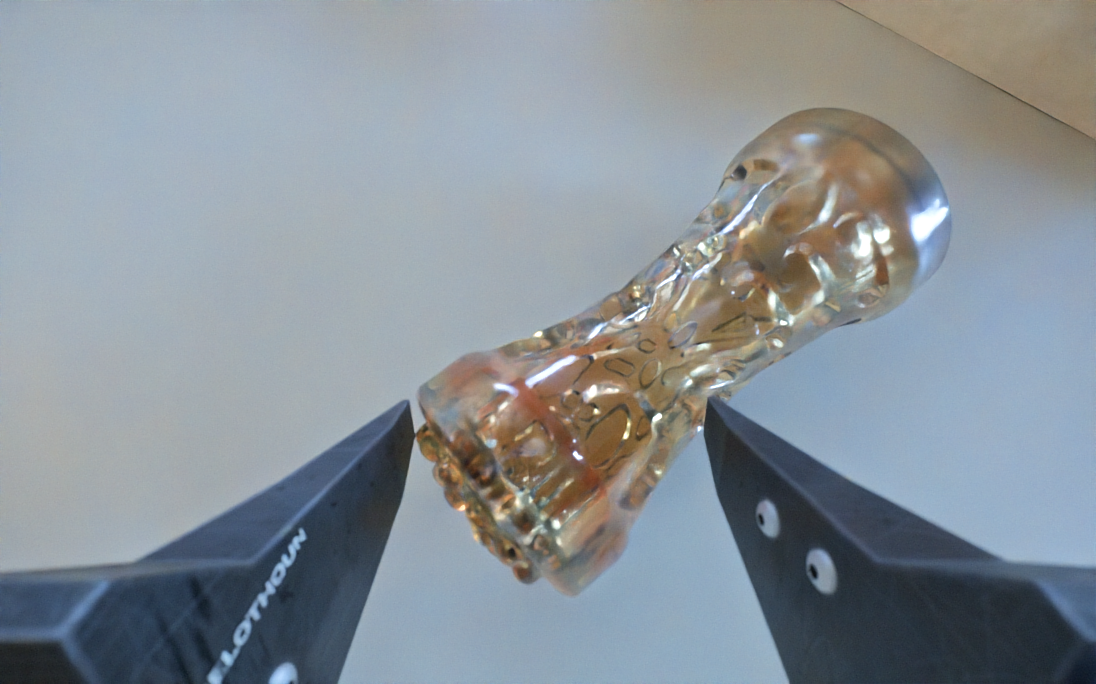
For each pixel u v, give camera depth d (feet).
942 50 0.684
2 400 0.532
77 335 0.553
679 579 0.499
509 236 0.600
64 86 0.644
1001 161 0.648
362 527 0.331
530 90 0.660
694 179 0.629
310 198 0.608
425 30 0.684
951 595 0.190
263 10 0.687
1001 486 0.532
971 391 0.561
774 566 0.311
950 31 0.663
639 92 0.664
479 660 0.475
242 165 0.618
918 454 0.540
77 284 0.570
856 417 0.549
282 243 0.590
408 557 0.499
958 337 0.578
